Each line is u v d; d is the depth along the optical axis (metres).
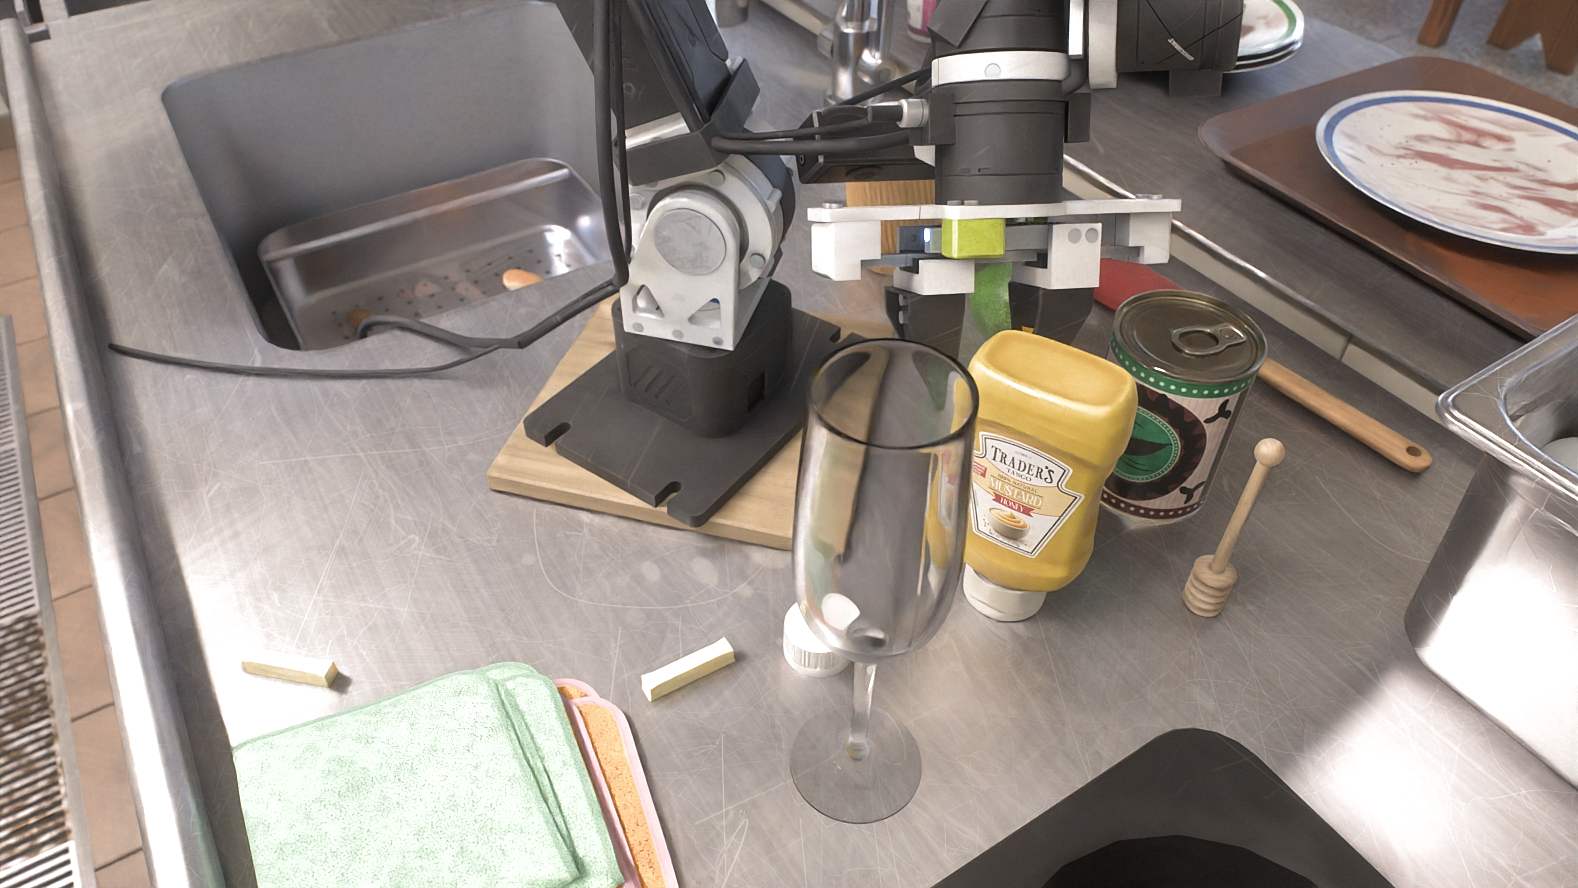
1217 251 0.754
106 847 1.336
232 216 1.070
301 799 0.431
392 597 0.531
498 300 0.718
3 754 1.430
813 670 0.494
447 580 0.539
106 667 1.538
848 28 0.876
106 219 0.795
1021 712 0.484
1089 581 0.541
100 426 0.583
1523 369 0.433
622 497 0.564
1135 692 0.492
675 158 0.476
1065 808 0.445
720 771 0.462
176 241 0.772
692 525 0.548
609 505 0.568
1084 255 0.450
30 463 1.850
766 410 0.603
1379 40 3.270
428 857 0.416
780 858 0.433
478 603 0.529
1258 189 0.788
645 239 0.516
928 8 0.957
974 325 0.700
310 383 0.653
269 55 1.015
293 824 0.424
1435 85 0.908
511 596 0.532
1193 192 0.783
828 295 0.724
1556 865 0.430
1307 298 0.685
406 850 0.418
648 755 0.467
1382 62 0.962
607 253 1.162
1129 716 0.483
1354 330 0.661
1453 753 0.469
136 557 0.519
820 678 0.498
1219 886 0.461
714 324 0.544
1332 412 0.623
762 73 0.986
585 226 1.195
